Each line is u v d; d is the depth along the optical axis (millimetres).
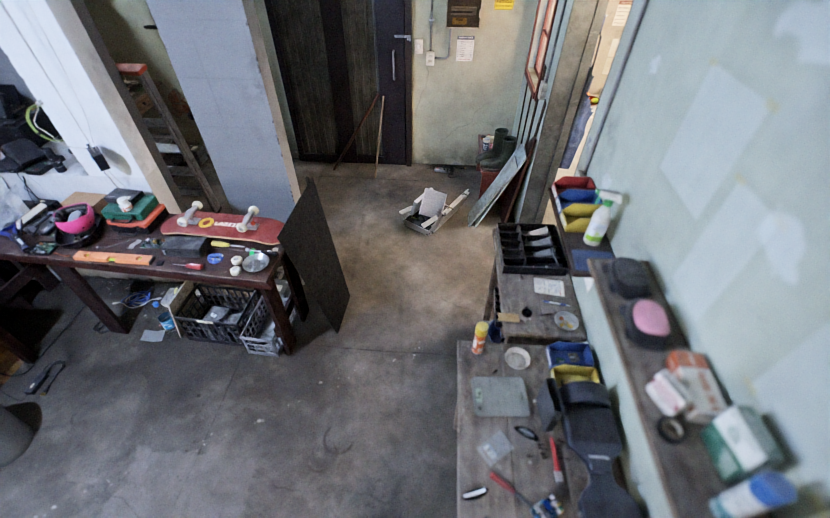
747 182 930
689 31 1186
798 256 789
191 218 2324
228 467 2173
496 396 1606
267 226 2312
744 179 940
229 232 2268
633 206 1464
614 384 1534
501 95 3817
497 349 1784
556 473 1408
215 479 2130
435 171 4289
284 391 2489
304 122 4146
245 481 2123
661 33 1340
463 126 4072
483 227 3624
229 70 2472
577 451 1370
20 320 2889
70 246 2189
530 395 1628
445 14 3373
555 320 1850
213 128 2768
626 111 1563
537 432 1521
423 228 3522
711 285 1031
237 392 2485
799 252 787
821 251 743
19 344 2531
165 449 2242
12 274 2972
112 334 2799
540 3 3137
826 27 758
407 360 2644
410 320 2878
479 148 3882
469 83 3762
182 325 2646
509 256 2175
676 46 1248
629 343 1108
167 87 4038
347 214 3767
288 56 3691
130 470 2164
